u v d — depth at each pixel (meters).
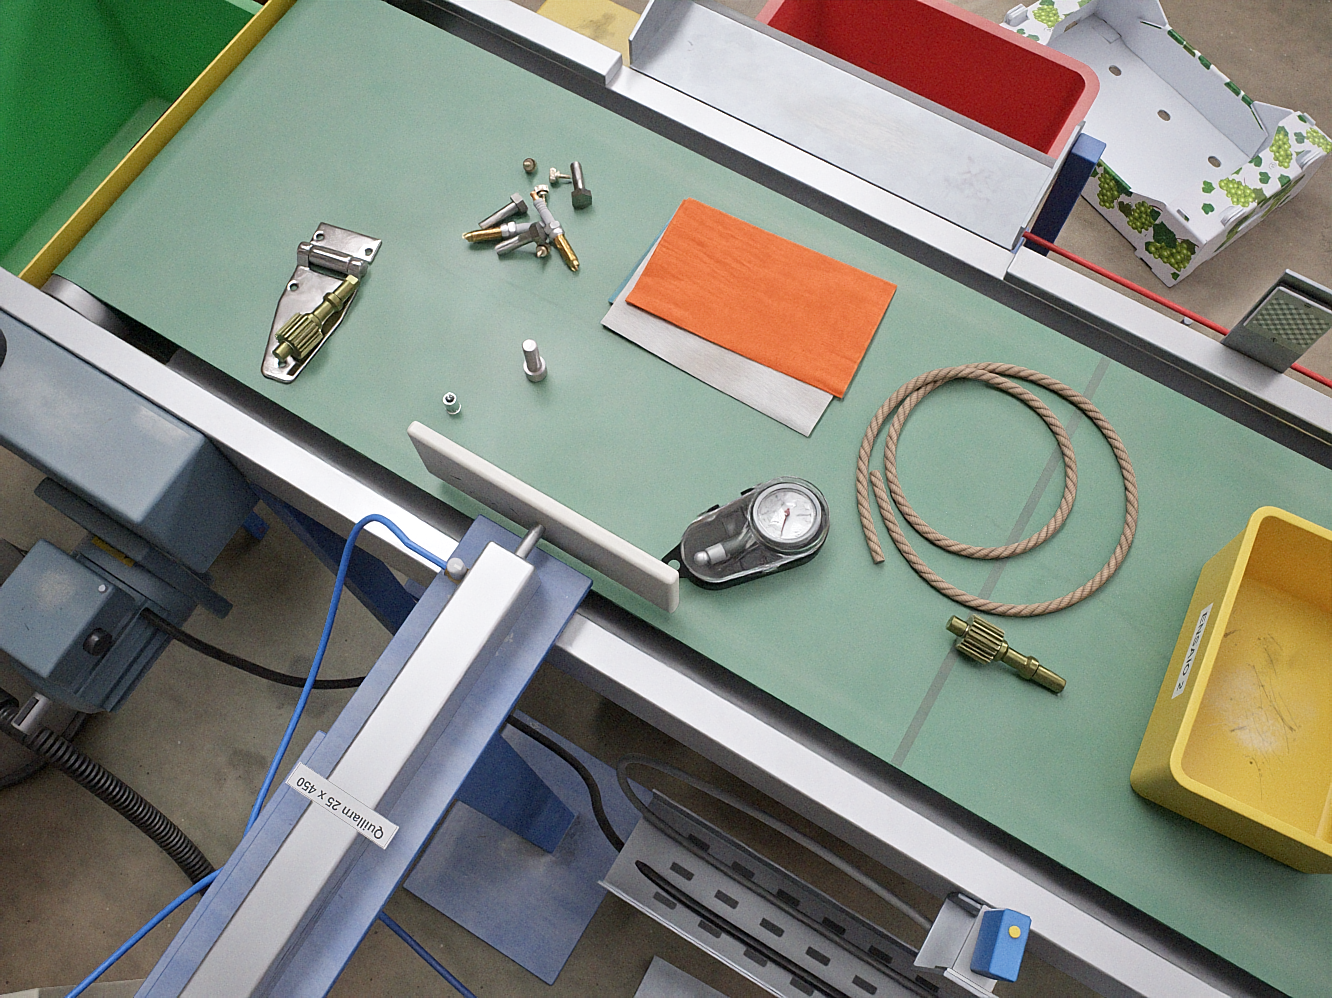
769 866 1.098
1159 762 0.756
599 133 1.018
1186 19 2.068
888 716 0.835
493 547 0.805
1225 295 1.865
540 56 1.055
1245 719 0.828
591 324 0.951
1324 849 0.703
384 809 0.763
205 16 1.335
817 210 1.025
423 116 1.027
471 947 1.527
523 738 1.616
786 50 1.053
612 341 0.945
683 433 0.916
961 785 0.818
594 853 1.561
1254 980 0.828
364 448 0.914
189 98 1.065
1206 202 1.761
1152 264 1.870
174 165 1.011
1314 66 2.029
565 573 0.839
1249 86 2.014
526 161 0.995
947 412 0.920
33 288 0.955
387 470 0.976
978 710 0.836
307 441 0.986
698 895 1.111
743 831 1.577
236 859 0.780
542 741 1.262
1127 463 0.894
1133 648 0.851
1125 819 0.808
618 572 0.823
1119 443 0.900
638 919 1.538
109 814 1.591
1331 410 0.905
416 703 0.767
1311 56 2.037
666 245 0.969
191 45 1.411
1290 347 0.877
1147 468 0.902
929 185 1.000
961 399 0.924
